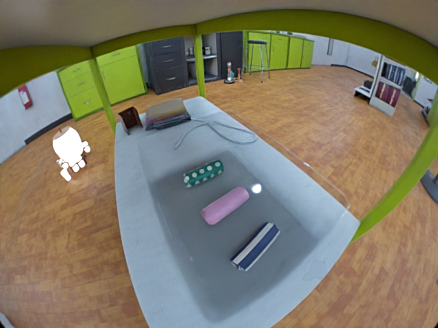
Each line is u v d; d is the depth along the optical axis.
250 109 1.511
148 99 1.925
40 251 0.401
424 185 0.552
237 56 2.273
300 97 1.792
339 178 0.796
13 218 0.465
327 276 0.416
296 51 3.026
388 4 0.063
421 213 0.425
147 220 0.381
